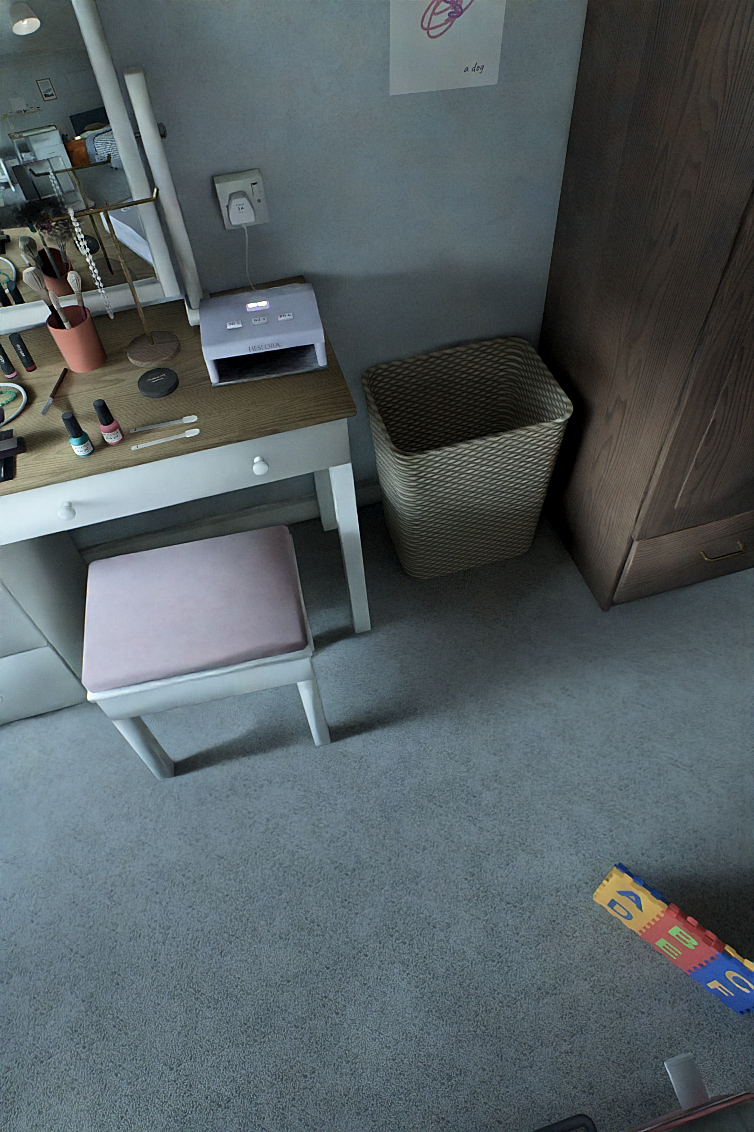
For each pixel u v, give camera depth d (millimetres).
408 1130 1230
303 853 1521
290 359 1313
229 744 1681
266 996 1363
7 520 1237
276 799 1595
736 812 1527
